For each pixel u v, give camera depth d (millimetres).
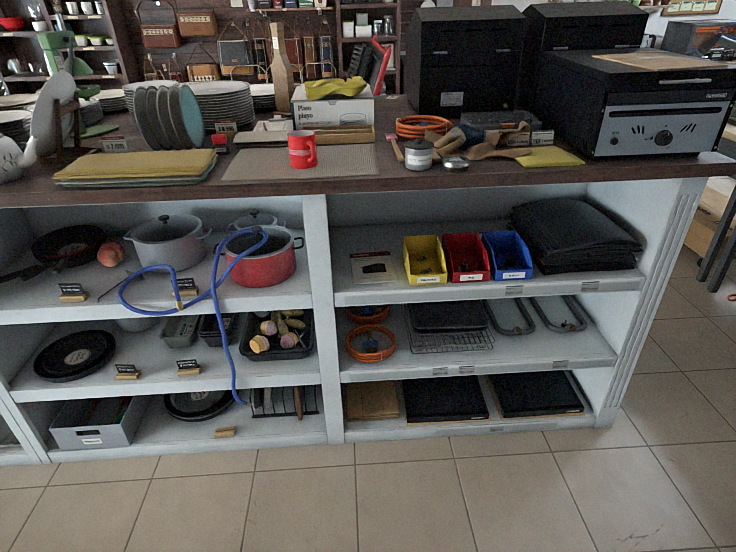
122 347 1860
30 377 1728
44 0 4047
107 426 1803
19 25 4201
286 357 1758
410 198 1899
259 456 1891
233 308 1532
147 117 1391
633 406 2068
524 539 1588
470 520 1648
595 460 1841
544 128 1660
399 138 1597
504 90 1754
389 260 1687
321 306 1545
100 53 4553
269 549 1579
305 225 1382
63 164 1436
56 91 1349
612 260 1574
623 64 1324
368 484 1774
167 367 1755
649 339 2446
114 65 4352
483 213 1955
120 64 4328
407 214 1937
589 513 1660
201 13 4262
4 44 4375
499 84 1742
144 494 1762
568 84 1438
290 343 1779
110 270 1679
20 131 1523
